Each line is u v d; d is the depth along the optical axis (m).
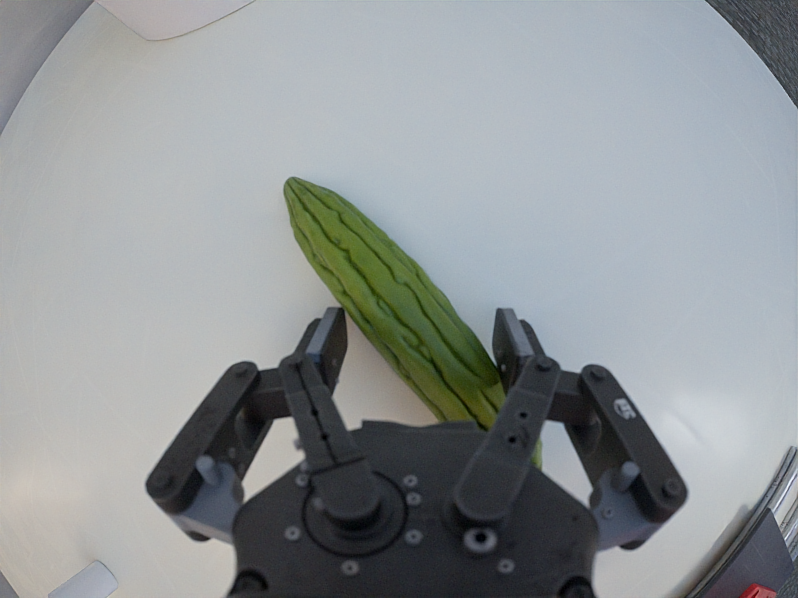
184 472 0.066
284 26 0.179
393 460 0.076
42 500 0.174
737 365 0.154
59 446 0.174
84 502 0.171
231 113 0.176
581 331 0.162
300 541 0.055
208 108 0.178
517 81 0.169
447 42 0.172
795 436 0.144
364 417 0.165
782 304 0.153
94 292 0.176
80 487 0.172
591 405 0.091
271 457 0.166
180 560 0.165
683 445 0.154
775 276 0.154
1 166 0.198
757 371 0.152
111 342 0.174
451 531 0.057
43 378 0.177
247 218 0.172
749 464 0.148
